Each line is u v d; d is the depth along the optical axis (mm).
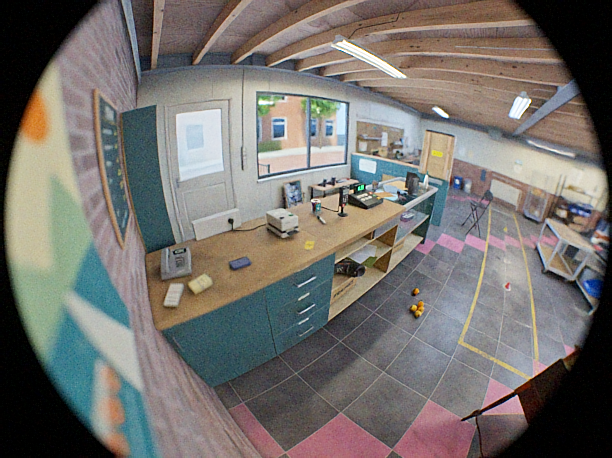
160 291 851
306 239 1383
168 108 2105
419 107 5567
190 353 852
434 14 824
